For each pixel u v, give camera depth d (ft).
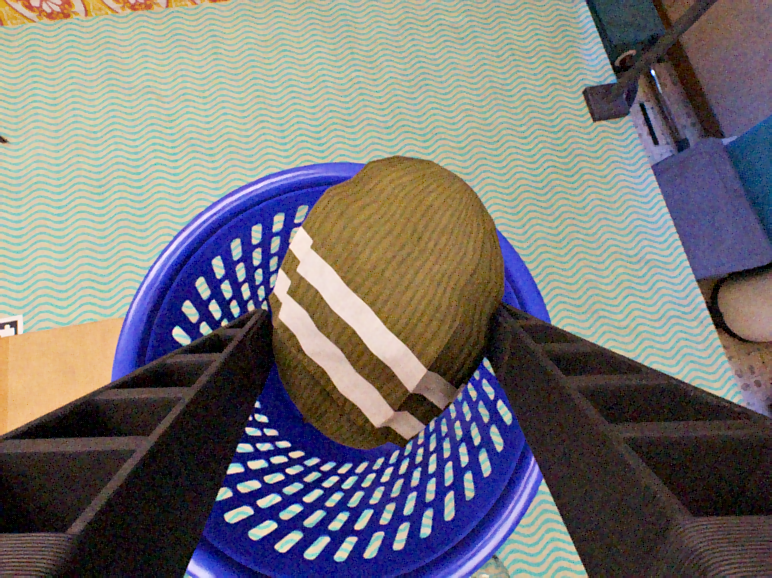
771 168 3.346
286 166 1.634
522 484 0.610
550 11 1.914
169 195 1.571
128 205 1.550
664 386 0.219
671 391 0.217
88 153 1.587
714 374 1.558
